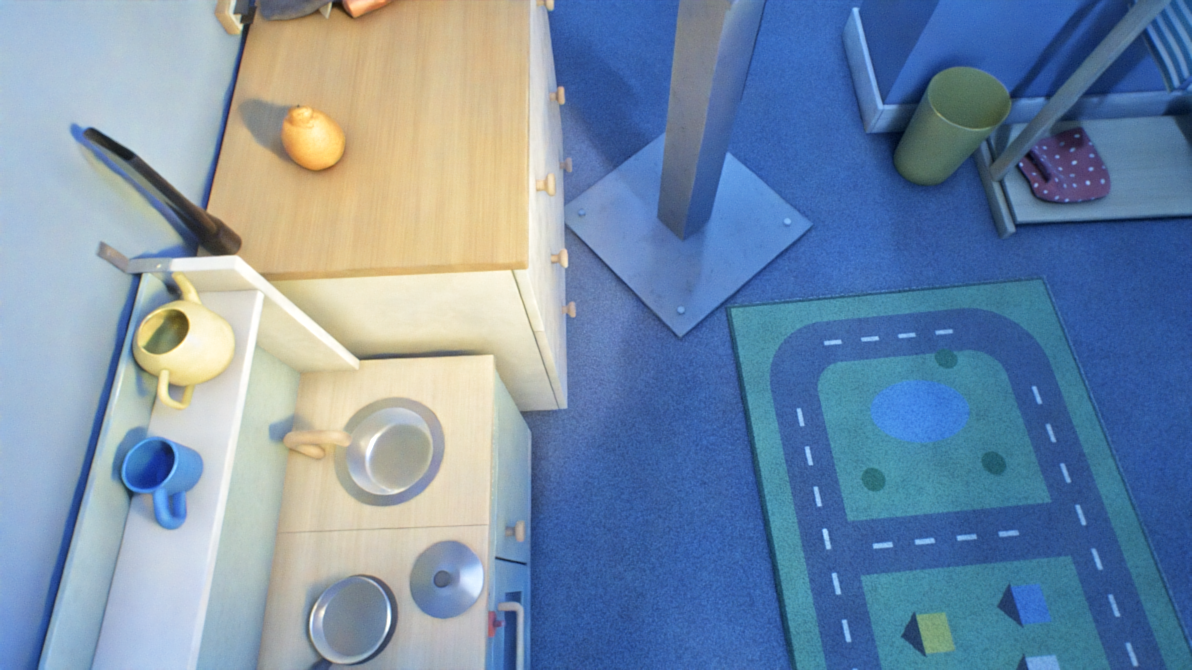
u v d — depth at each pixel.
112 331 0.624
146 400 0.633
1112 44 1.209
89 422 0.592
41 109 0.556
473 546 0.849
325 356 0.889
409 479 0.931
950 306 1.511
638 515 1.359
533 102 0.929
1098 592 1.268
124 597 0.573
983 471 1.364
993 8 1.365
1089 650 1.230
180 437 0.628
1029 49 1.476
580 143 1.736
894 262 1.567
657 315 1.523
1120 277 1.531
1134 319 1.489
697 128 1.215
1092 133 1.625
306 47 0.849
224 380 0.649
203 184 0.778
